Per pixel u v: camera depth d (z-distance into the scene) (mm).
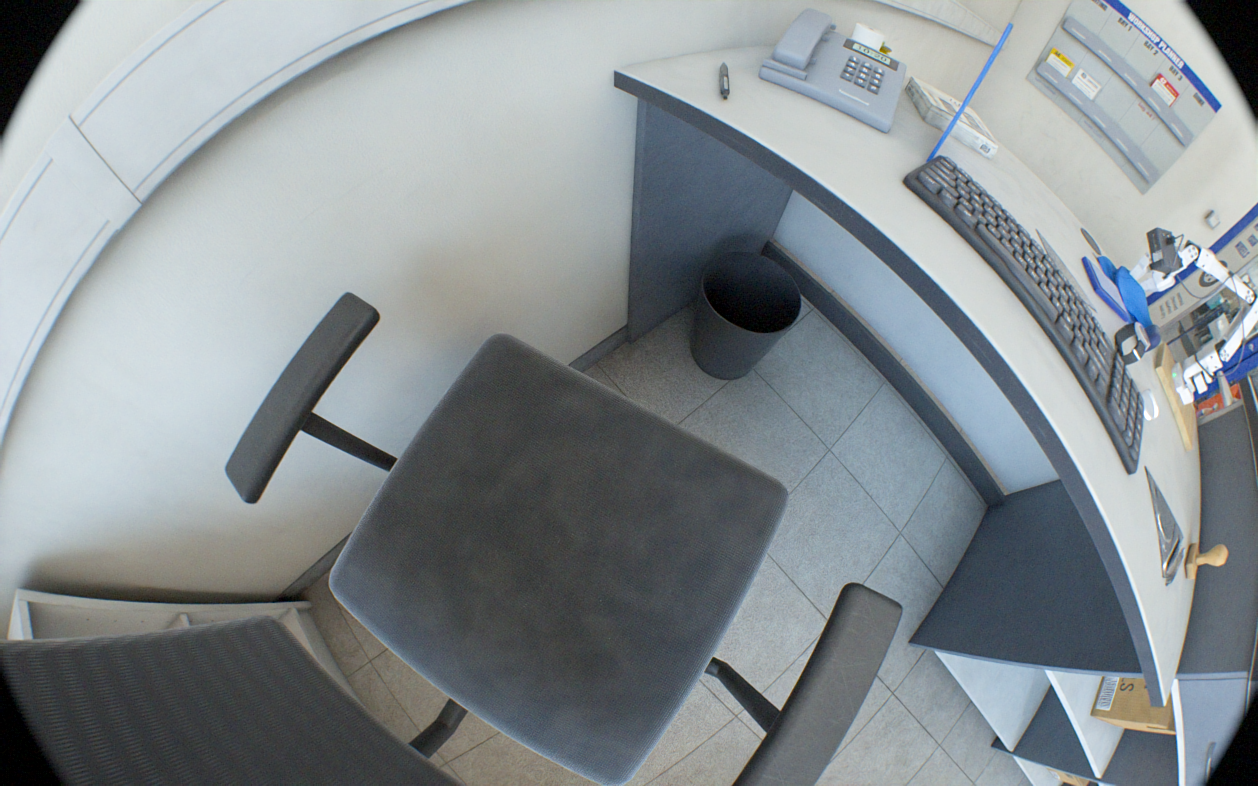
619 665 364
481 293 567
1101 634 281
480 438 452
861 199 293
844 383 1065
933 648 684
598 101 412
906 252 274
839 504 933
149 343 197
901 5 432
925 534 901
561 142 436
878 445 997
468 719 701
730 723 724
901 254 278
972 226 279
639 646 373
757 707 294
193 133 114
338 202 295
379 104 247
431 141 320
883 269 896
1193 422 221
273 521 532
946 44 754
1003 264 266
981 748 617
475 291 554
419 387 624
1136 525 179
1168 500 187
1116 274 307
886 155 336
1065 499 602
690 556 412
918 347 942
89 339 127
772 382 1055
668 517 427
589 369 1048
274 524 539
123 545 239
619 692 352
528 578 396
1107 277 331
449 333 582
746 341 822
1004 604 580
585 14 290
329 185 273
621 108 444
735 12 377
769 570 870
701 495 437
